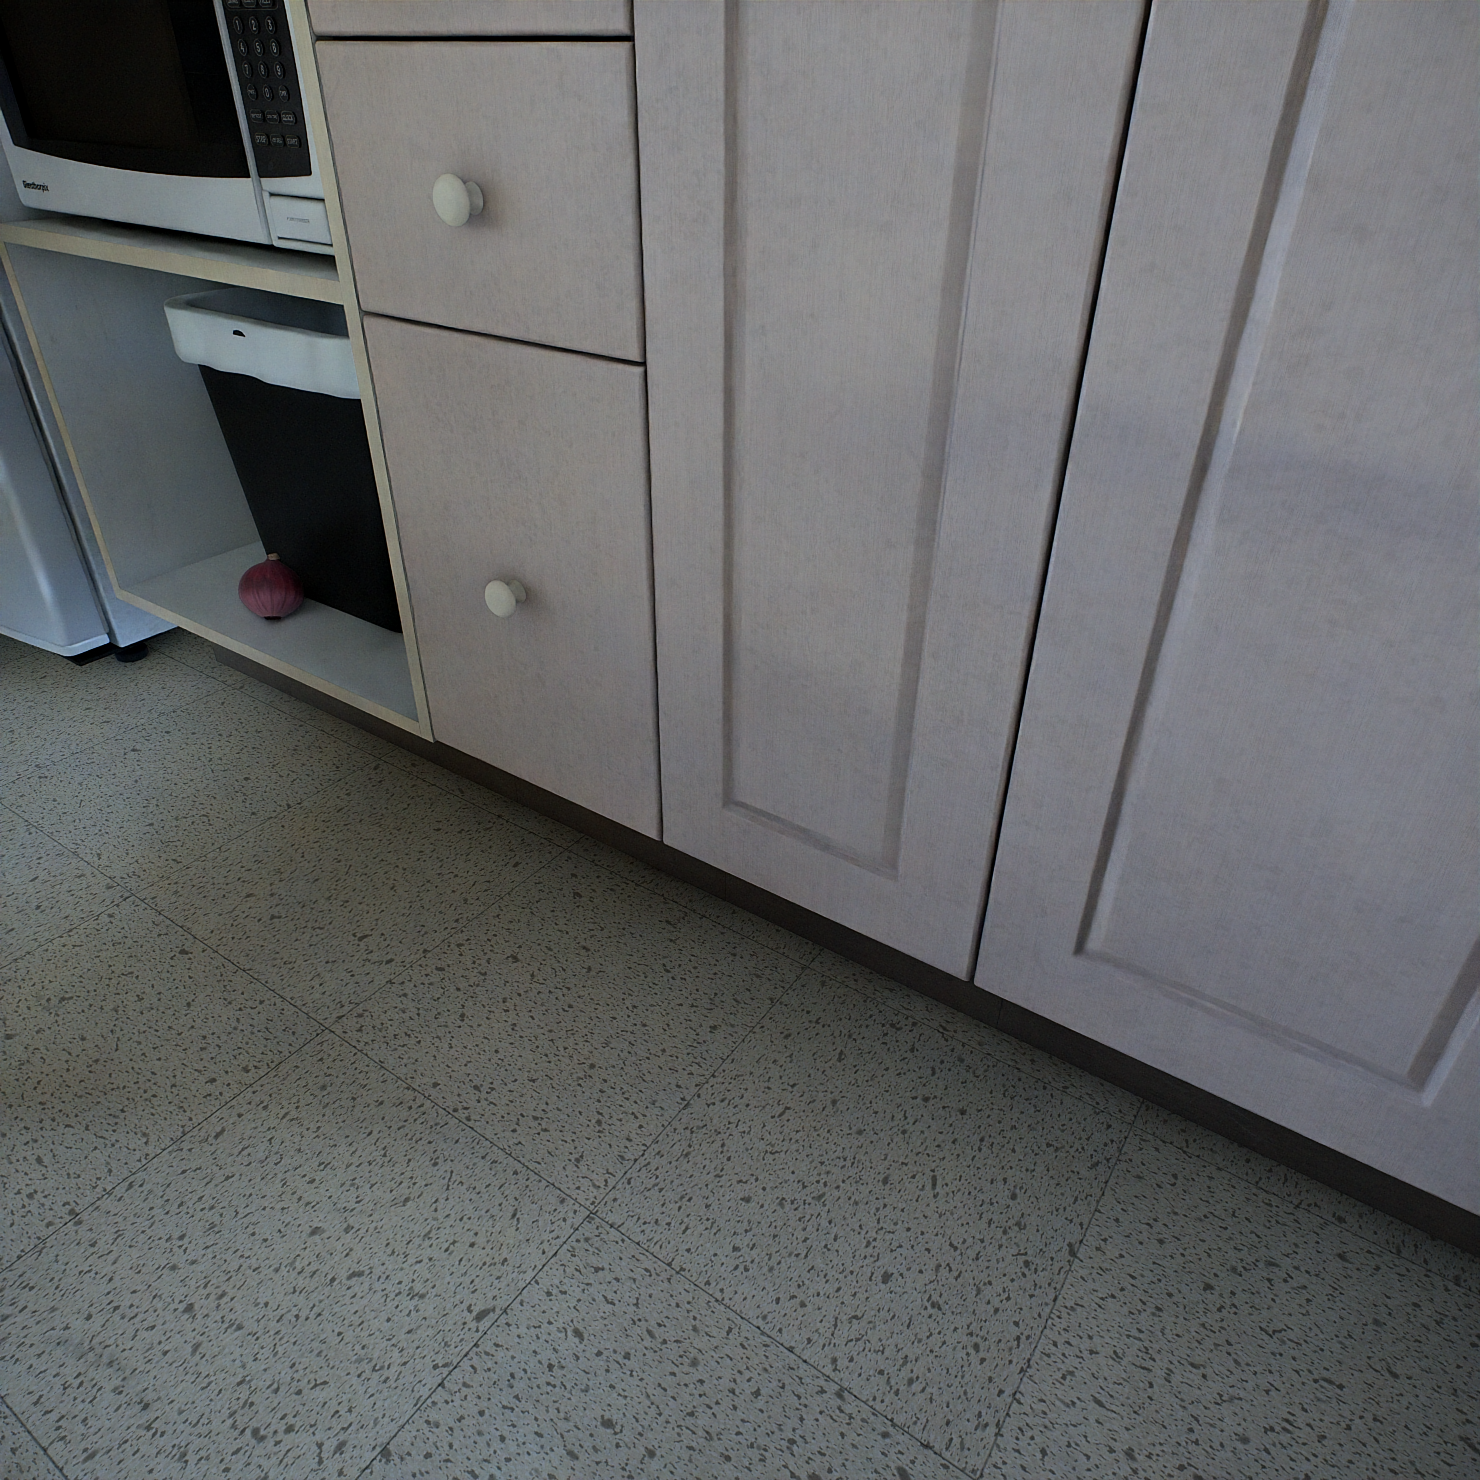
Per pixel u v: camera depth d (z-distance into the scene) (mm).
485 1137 824
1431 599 498
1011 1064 892
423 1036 909
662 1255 744
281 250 969
